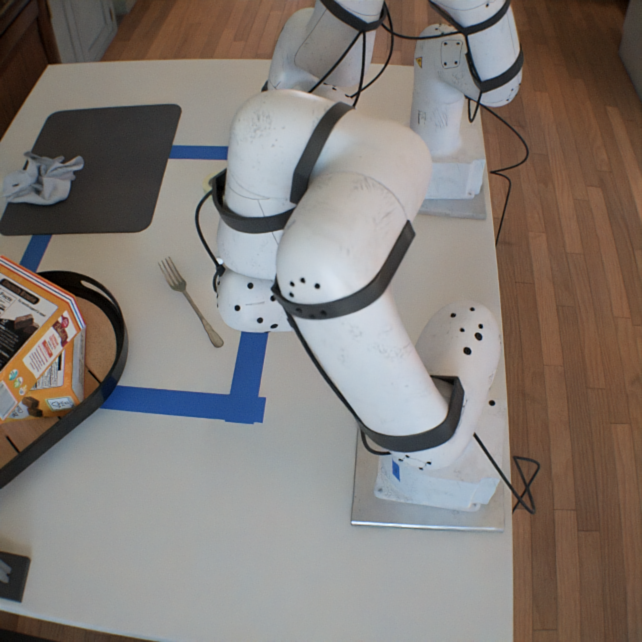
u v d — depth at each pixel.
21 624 1.389
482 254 1.084
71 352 0.880
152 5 2.954
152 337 0.990
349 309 0.474
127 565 0.793
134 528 0.822
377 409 0.547
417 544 0.815
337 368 0.527
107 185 1.173
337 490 0.857
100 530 0.819
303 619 0.760
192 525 0.827
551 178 2.238
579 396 1.751
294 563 0.801
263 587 0.783
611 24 2.914
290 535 0.822
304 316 0.492
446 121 1.041
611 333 1.869
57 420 0.888
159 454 0.883
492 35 0.793
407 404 0.536
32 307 0.849
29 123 1.299
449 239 1.101
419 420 0.549
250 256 0.633
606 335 1.865
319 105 0.529
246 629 0.752
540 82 2.576
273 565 0.799
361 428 0.612
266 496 0.851
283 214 0.583
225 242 0.638
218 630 0.750
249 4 2.925
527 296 1.943
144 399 0.930
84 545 0.806
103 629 0.750
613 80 2.617
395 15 2.861
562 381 1.779
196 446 0.890
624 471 1.623
